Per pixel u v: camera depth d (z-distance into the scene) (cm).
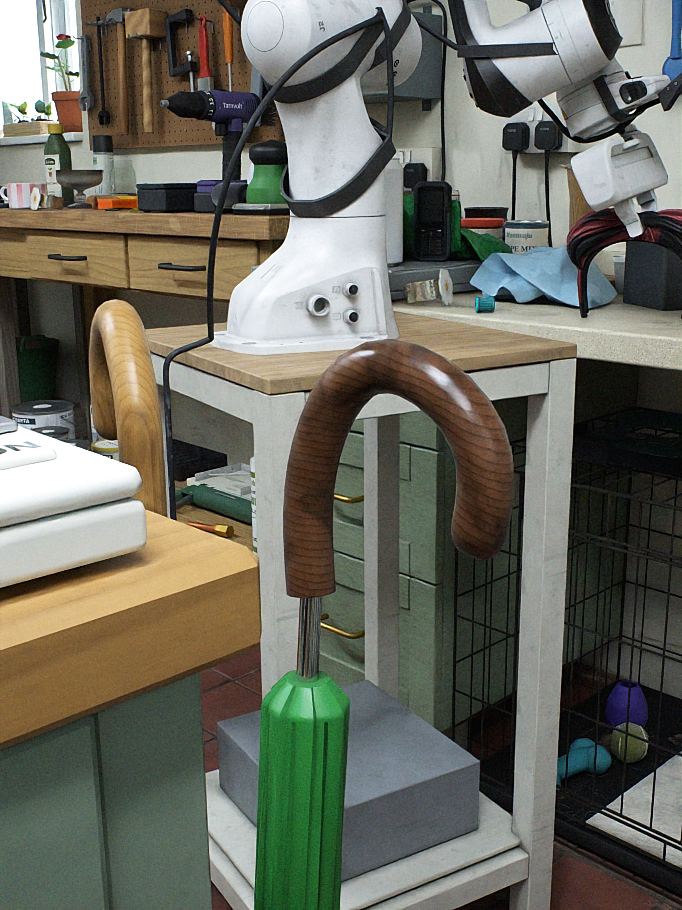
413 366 44.8
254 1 108.6
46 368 329.2
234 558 25.7
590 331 133.5
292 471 49.8
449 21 213.4
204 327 135.8
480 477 43.3
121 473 24.1
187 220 201.9
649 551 138.5
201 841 28.7
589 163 127.7
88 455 25.2
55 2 349.4
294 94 112.1
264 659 110.6
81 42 299.4
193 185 218.6
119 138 298.7
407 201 179.3
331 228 117.8
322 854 52.9
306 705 51.1
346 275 117.8
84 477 23.6
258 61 110.4
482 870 131.3
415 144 225.6
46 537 23.0
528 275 156.5
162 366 124.6
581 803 154.6
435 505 161.1
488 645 176.8
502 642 179.5
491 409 43.9
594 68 124.0
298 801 51.8
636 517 203.6
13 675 21.7
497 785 173.0
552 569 125.1
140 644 23.8
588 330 133.7
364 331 120.2
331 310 118.2
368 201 118.3
